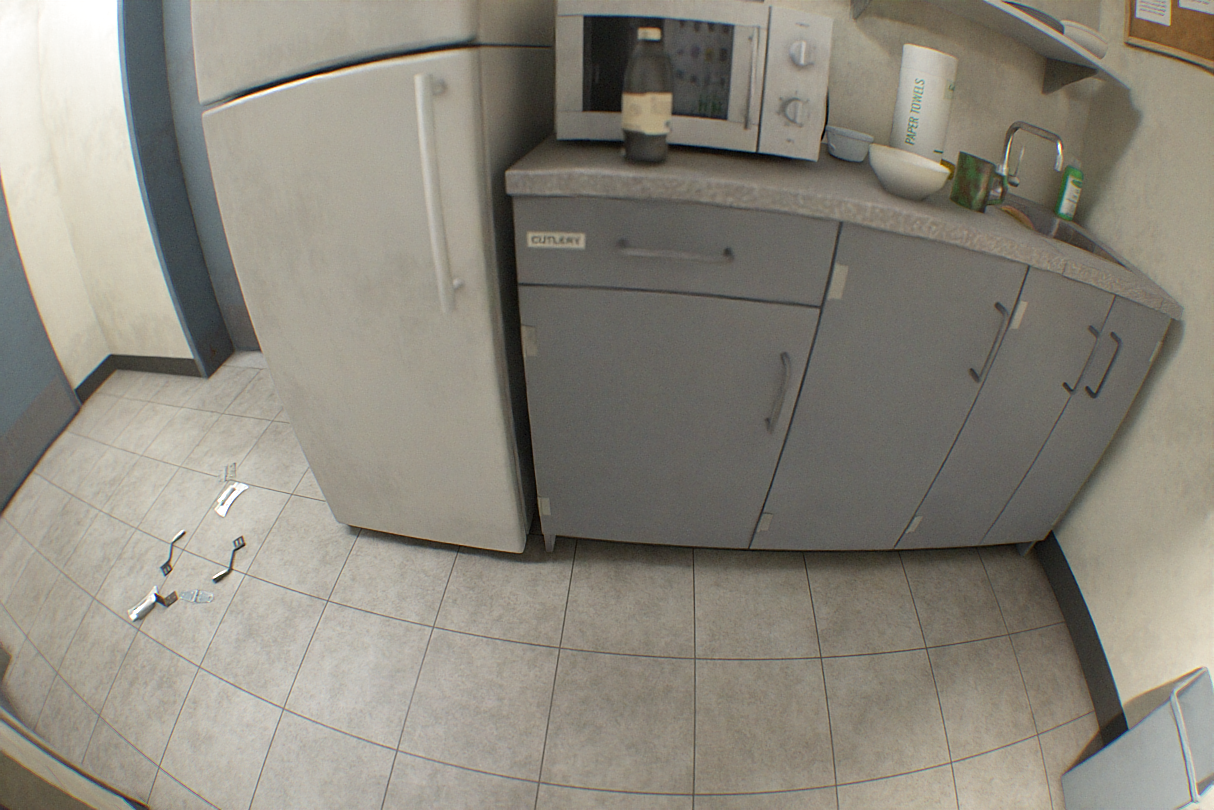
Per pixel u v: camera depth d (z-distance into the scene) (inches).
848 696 35.82
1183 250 22.68
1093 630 32.05
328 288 30.65
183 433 58.55
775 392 33.80
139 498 47.58
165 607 36.75
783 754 32.38
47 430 50.92
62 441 53.45
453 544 48.58
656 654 40.14
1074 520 39.41
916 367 31.32
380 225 27.77
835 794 29.02
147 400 64.31
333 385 35.84
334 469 41.99
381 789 28.70
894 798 27.70
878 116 40.64
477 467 39.50
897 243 26.40
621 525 43.64
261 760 27.90
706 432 36.47
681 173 25.69
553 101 43.79
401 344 32.97
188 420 60.95
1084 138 34.92
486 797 29.56
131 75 37.80
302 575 43.55
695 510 41.66
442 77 22.39
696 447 37.42
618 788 30.80
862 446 36.00
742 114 28.50
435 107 23.41
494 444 37.76
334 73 22.06
